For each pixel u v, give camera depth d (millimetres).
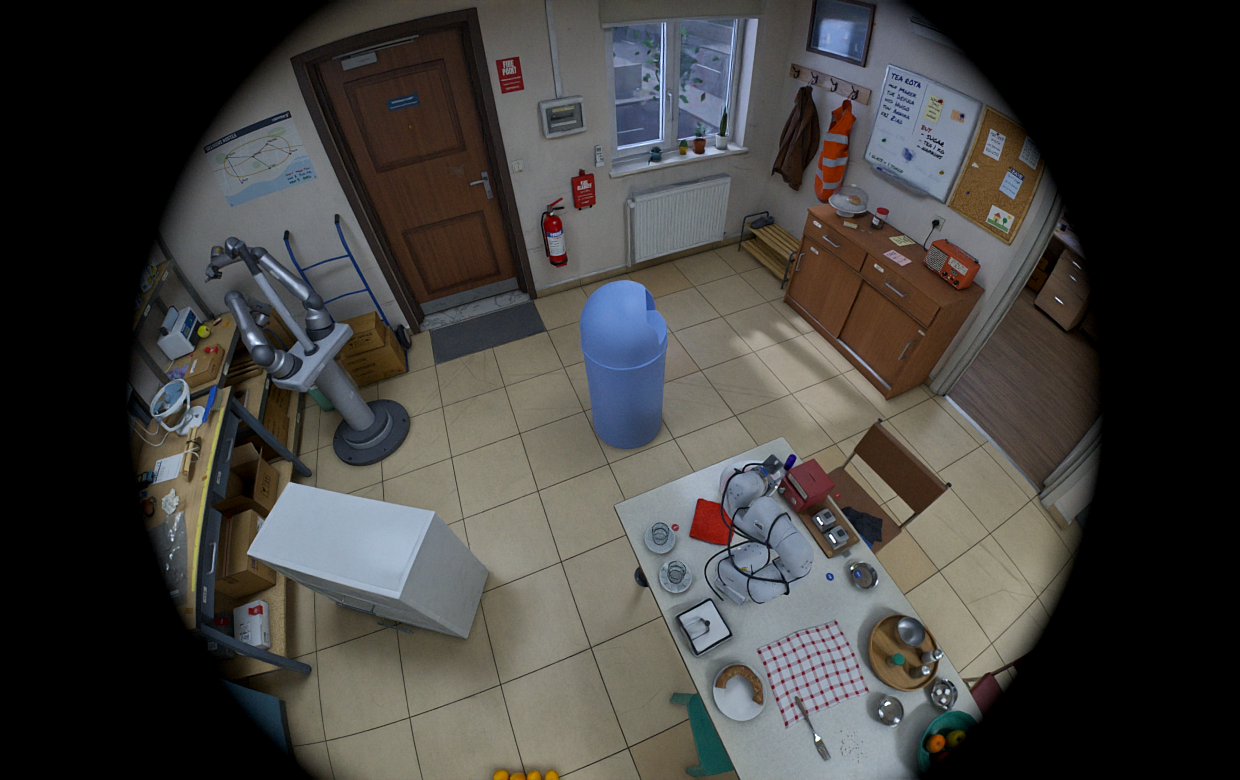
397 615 1905
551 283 3716
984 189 2057
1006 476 2396
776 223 3881
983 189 2062
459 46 2394
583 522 2394
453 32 2324
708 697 1225
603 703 1817
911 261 2457
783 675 1247
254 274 1824
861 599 1376
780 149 3253
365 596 1627
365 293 3114
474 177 3024
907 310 2447
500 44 2330
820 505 1599
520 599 2136
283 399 2852
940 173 2258
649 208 3409
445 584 1771
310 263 2786
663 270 3942
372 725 1753
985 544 2141
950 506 2309
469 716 1791
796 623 1346
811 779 1052
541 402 2980
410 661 1947
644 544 1553
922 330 2422
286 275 2133
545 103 2613
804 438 2680
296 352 2243
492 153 2886
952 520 2254
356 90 2332
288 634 2016
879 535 1768
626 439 2610
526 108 2657
